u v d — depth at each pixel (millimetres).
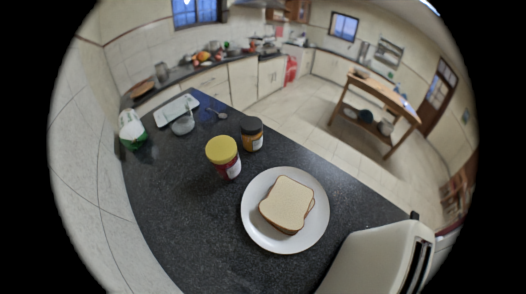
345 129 1776
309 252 205
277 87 2268
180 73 896
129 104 601
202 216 250
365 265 93
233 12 1194
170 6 591
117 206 157
